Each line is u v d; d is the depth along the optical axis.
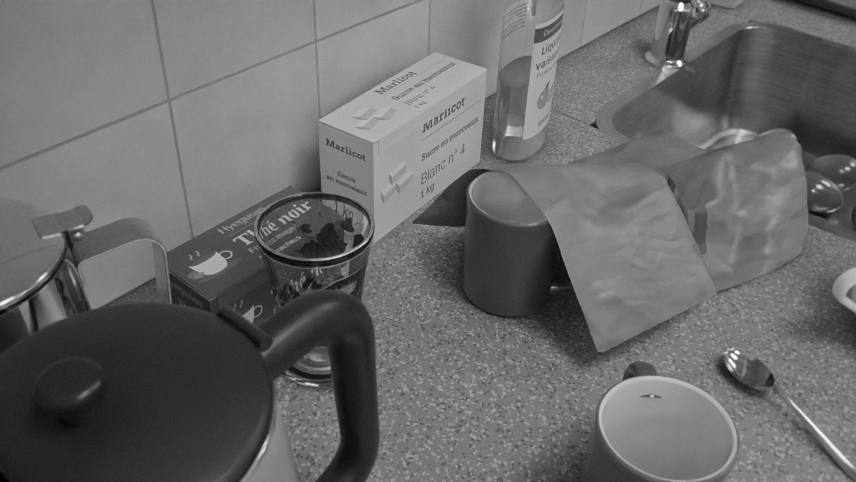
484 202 0.688
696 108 1.140
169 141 0.655
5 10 0.515
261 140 0.730
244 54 0.674
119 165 0.629
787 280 0.727
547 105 0.858
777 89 1.194
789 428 0.595
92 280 0.655
